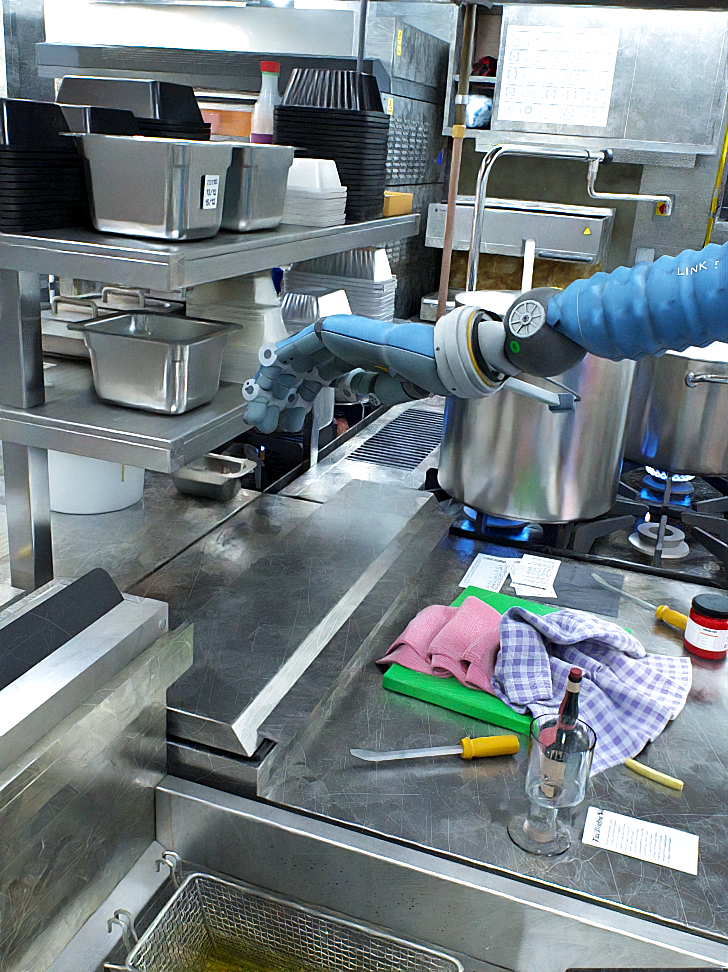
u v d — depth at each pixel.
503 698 1.202
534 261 4.713
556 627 1.270
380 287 1.739
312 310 1.534
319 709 1.189
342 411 2.424
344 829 0.981
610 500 1.750
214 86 3.907
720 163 4.457
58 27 4.139
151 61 3.961
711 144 4.147
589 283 0.801
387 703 1.217
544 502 1.676
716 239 4.615
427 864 0.941
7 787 0.714
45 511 1.217
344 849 0.958
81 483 1.674
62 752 0.777
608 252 4.651
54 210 1.126
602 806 1.054
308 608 1.281
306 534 1.518
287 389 1.059
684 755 1.156
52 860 0.854
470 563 1.644
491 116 4.524
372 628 1.300
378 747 1.127
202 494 1.811
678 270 0.750
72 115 1.196
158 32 3.993
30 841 0.815
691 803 1.070
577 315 0.801
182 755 1.049
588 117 4.259
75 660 0.854
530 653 1.219
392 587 1.418
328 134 1.528
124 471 1.708
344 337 0.949
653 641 1.425
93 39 4.101
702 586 1.623
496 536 1.743
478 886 0.919
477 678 1.218
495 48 4.674
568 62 4.219
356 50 3.784
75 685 0.832
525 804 1.048
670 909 0.916
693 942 0.871
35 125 1.093
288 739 1.048
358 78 1.509
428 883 0.935
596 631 1.241
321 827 0.981
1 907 0.791
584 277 4.655
